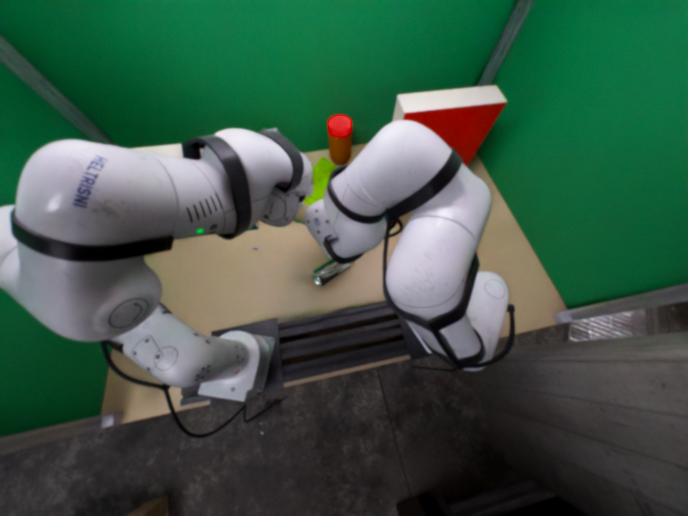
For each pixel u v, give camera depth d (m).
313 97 0.741
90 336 0.182
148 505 1.007
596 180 0.548
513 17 0.641
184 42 0.561
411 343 0.595
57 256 0.147
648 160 0.455
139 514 0.939
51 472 1.103
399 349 0.602
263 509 1.052
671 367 0.467
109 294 0.179
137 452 1.136
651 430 0.521
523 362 0.864
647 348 0.544
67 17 0.486
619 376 0.563
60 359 0.514
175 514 1.045
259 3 0.528
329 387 1.249
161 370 0.317
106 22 0.504
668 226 0.446
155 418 1.193
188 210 0.201
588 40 0.510
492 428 1.160
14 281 0.170
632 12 0.436
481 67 0.760
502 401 1.036
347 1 0.555
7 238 0.179
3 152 0.480
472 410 1.205
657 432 0.511
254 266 0.731
